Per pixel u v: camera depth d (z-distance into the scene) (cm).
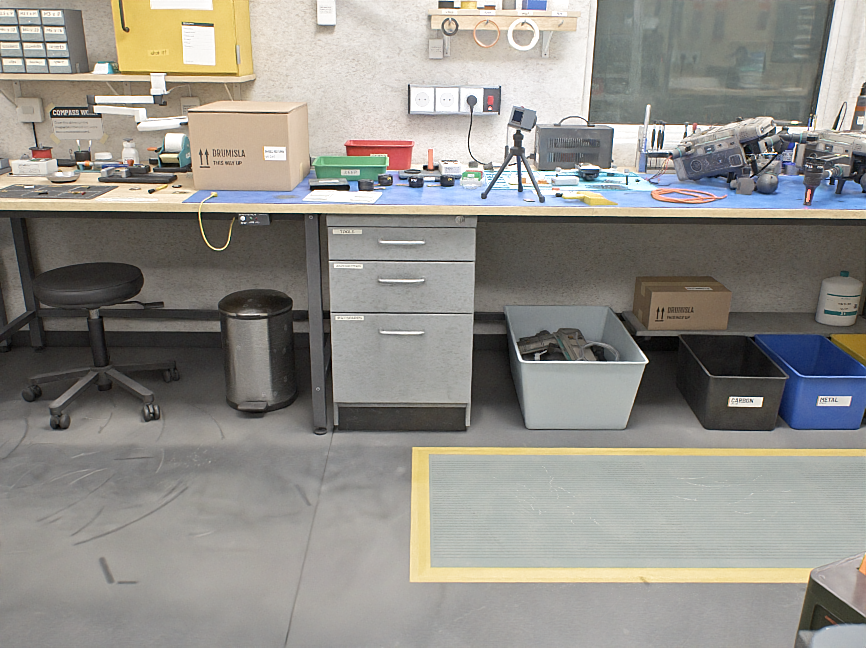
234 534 201.4
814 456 243.0
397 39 282.0
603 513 212.0
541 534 202.6
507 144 285.5
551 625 171.6
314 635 167.8
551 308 297.3
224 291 313.8
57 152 294.0
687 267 313.2
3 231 304.0
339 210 223.1
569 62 285.6
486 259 310.8
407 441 249.1
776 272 314.5
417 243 225.8
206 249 307.7
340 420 254.4
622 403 253.2
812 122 283.0
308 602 177.5
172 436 250.1
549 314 297.8
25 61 258.9
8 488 220.3
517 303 317.4
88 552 193.6
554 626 171.3
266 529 203.6
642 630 170.5
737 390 253.1
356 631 169.1
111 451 240.6
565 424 256.7
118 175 253.2
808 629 151.6
